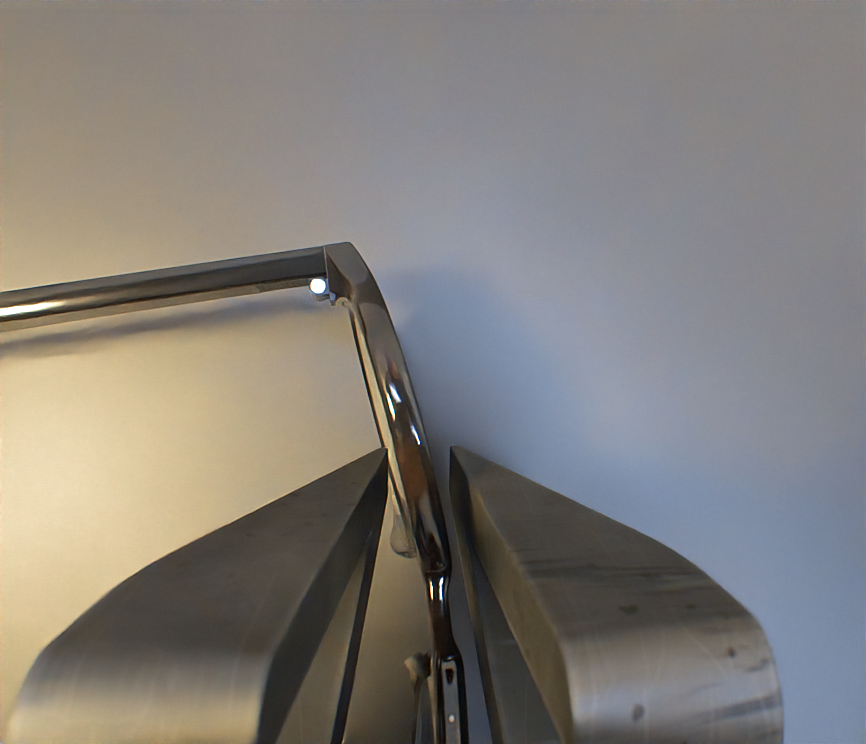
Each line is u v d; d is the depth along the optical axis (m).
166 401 0.153
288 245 0.158
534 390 0.158
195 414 0.153
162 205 0.158
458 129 0.164
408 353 0.157
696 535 0.157
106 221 0.156
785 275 0.165
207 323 0.155
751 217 0.166
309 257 0.127
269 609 0.076
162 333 0.155
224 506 0.152
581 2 0.169
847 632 0.157
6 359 0.152
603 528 0.098
